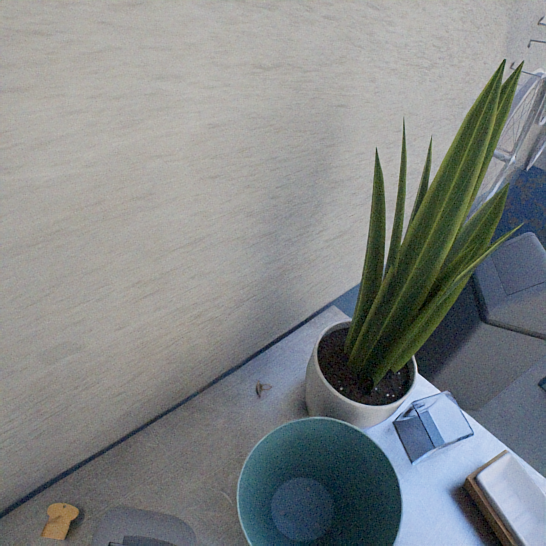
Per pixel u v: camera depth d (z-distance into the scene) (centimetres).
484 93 15.4
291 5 22.6
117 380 36.0
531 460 124.5
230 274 39.6
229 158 28.9
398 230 26.6
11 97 14.8
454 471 43.6
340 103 34.3
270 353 57.3
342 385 40.5
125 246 26.7
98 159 20.7
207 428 45.9
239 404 49.5
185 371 45.5
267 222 38.6
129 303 30.8
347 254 60.7
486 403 135.1
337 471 40.0
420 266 26.2
